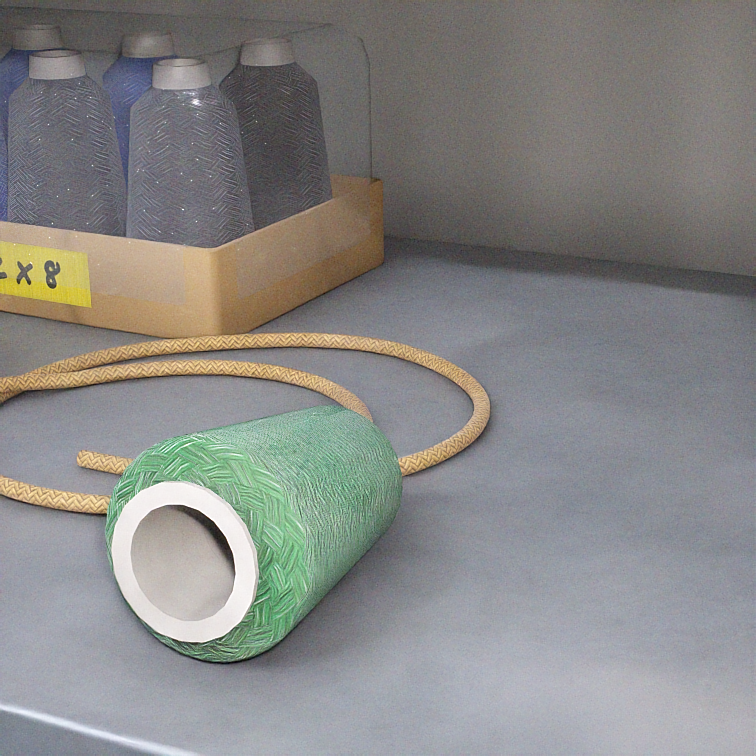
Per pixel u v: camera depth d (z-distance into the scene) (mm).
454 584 509
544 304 785
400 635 479
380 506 498
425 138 904
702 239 849
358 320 767
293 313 779
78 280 758
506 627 482
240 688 452
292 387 682
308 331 752
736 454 604
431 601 499
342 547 467
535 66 862
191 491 439
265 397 671
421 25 885
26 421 650
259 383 687
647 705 440
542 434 626
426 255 872
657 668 458
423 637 478
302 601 445
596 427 632
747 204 833
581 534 542
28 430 641
